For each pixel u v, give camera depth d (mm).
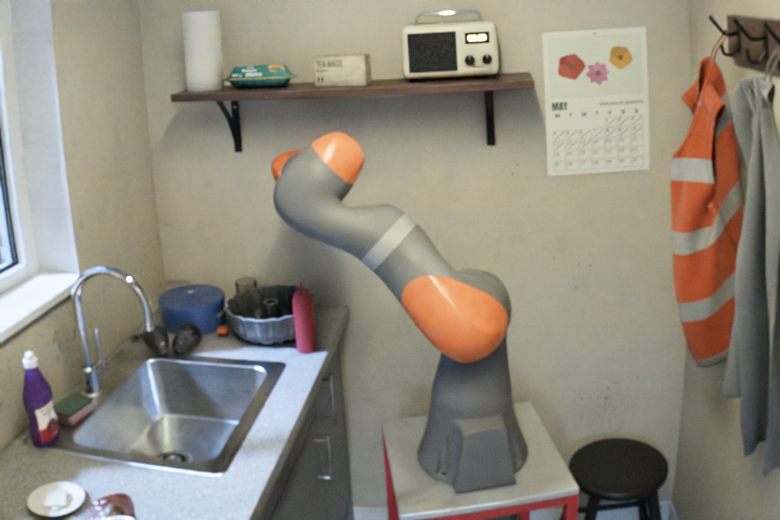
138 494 1200
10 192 1723
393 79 2096
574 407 2043
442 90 1897
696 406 1824
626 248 2017
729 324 1457
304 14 2161
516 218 2068
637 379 2011
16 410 1401
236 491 1222
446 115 2098
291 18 2167
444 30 1962
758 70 1438
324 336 1931
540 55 2053
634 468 1759
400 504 1253
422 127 2109
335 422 1847
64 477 1238
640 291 2010
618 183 2020
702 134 1496
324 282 2164
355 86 1985
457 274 1372
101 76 1983
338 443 2028
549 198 2052
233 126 2158
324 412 1898
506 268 2074
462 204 2093
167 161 2239
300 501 1582
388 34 2122
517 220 2068
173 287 2246
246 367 1757
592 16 2027
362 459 2154
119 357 1799
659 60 1998
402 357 2128
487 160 2080
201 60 2049
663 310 1998
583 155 2031
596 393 2031
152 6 2239
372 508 2149
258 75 2045
